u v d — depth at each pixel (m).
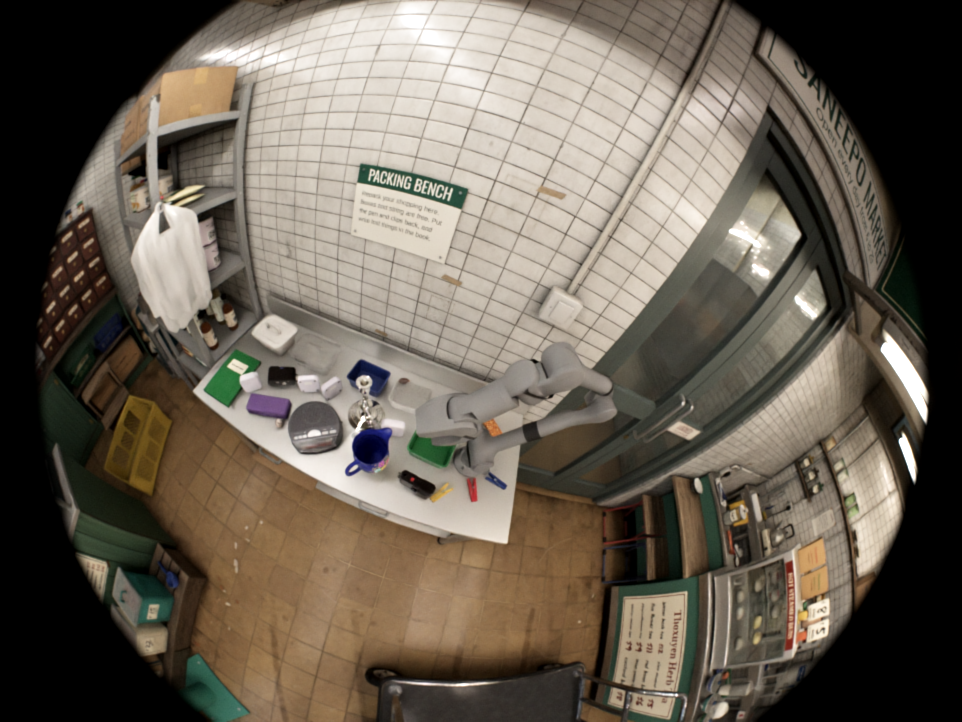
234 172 0.380
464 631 0.877
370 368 0.818
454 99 0.324
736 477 1.191
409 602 0.923
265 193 0.486
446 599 0.995
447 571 1.115
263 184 0.461
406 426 0.760
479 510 0.658
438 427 0.459
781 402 0.637
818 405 0.544
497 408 0.450
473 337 0.780
